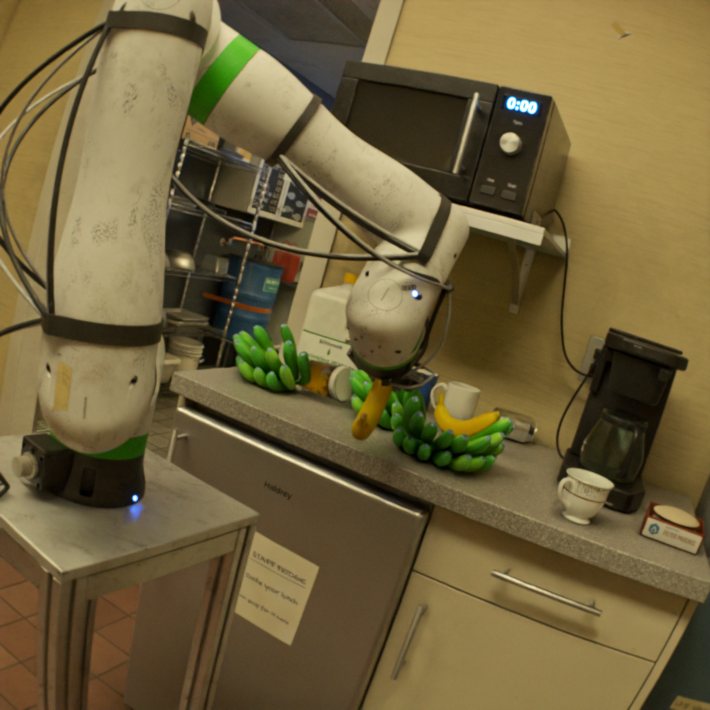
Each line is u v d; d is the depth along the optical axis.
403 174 0.846
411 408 1.193
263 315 4.745
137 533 0.773
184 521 0.847
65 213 2.413
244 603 1.261
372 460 1.147
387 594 1.139
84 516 0.767
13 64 2.482
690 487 1.483
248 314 4.669
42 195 2.341
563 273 1.608
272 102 0.770
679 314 1.493
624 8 1.506
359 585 1.161
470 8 1.680
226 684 1.289
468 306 1.708
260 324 4.741
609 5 1.523
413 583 1.162
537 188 1.319
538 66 1.613
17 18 2.502
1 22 2.477
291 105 0.781
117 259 0.598
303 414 1.286
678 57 1.458
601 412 1.363
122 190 0.592
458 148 1.301
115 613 1.866
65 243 0.602
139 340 0.626
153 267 0.629
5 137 2.476
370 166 0.828
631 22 1.502
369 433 1.065
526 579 1.079
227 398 1.265
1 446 0.870
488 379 1.690
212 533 0.856
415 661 1.161
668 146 1.487
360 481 1.193
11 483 0.776
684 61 1.452
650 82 1.495
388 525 1.137
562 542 1.016
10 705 1.261
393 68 1.352
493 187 1.271
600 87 1.550
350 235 0.773
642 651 0.993
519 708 1.080
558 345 1.617
